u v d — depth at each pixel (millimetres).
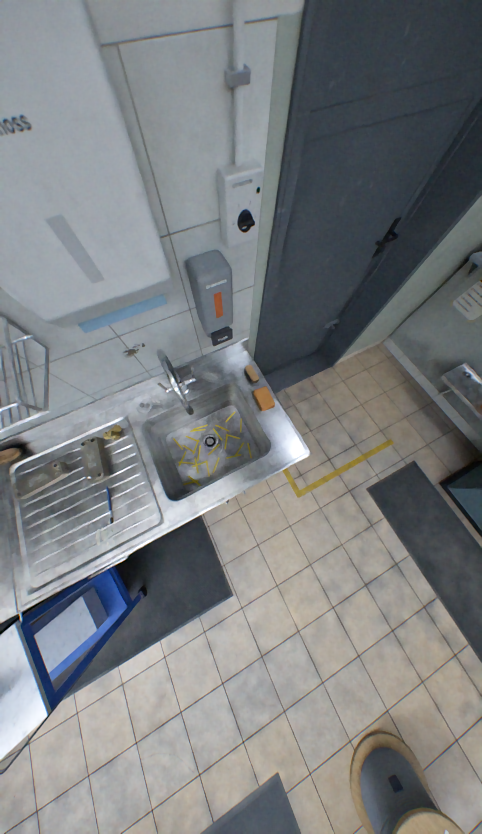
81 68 191
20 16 163
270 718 1178
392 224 975
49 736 1154
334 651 1275
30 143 211
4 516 727
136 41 248
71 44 180
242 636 1298
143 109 290
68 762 1122
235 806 1072
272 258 595
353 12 418
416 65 532
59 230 274
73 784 1097
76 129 216
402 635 1300
